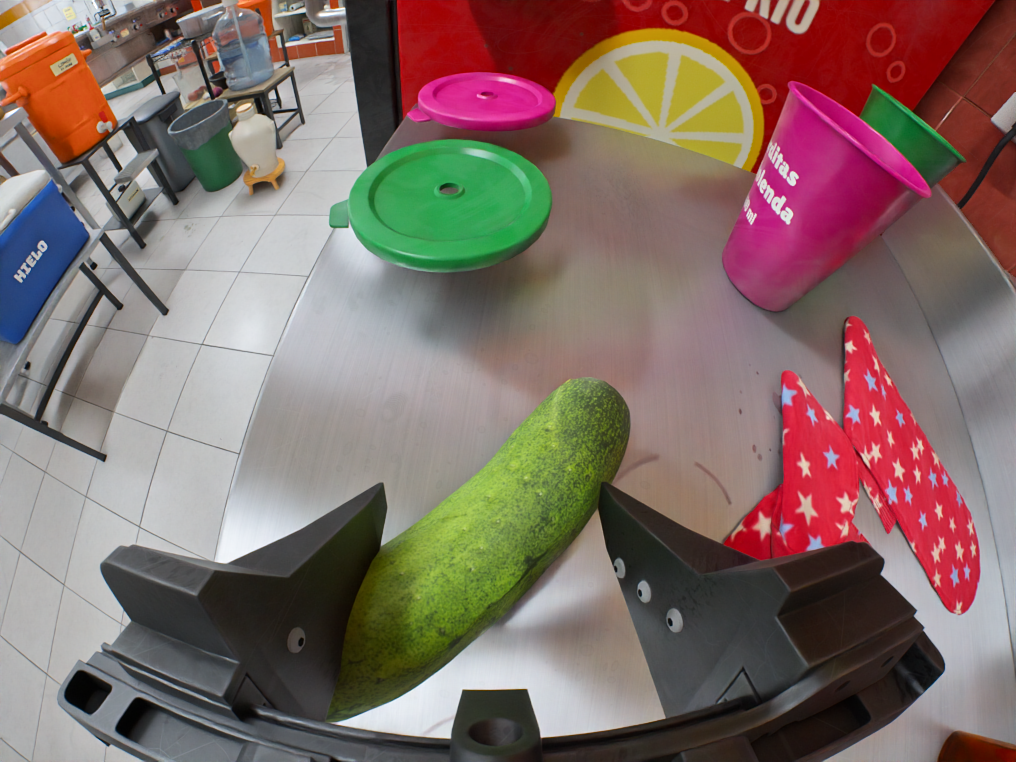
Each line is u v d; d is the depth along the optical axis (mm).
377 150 428
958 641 108
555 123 290
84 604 616
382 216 162
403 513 143
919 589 128
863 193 112
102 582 668
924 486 159
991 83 141
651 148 289
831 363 199
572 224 225
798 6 189
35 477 745
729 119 324
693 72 288
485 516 109
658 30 258
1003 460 148
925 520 148
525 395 171
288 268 1258
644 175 264
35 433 816
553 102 229
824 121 107
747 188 283
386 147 254
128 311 1117
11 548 605
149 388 987
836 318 220
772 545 135
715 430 170
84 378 958
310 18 273
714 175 283
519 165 184
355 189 167
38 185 478
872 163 99
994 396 164
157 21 1564
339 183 1500
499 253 155
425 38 294
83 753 394
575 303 197
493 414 165
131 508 799
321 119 1804
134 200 1186
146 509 810
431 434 159
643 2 236
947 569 131
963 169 198
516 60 313
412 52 309
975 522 148
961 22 124
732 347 194
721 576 58
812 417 166
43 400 756
